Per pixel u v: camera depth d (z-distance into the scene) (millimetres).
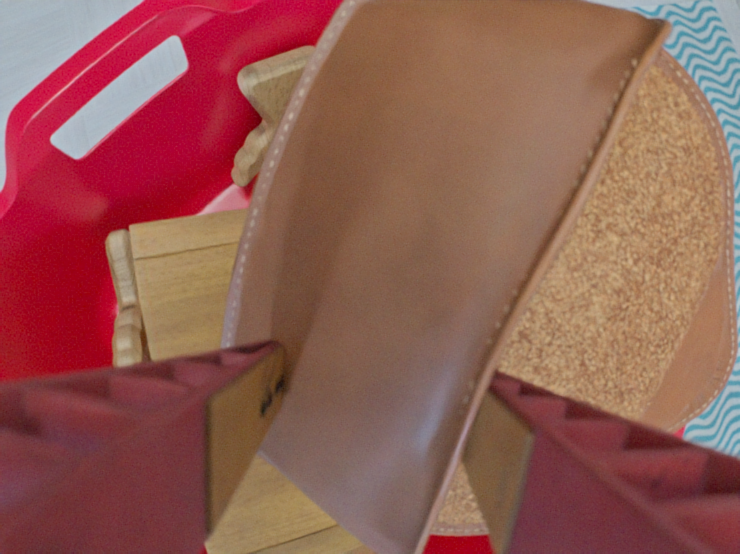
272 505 158
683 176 116
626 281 125
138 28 175
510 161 82
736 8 444
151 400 61
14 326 211
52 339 245
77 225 239
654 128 112
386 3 99
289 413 114
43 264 231
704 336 131
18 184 179
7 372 196
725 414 395
